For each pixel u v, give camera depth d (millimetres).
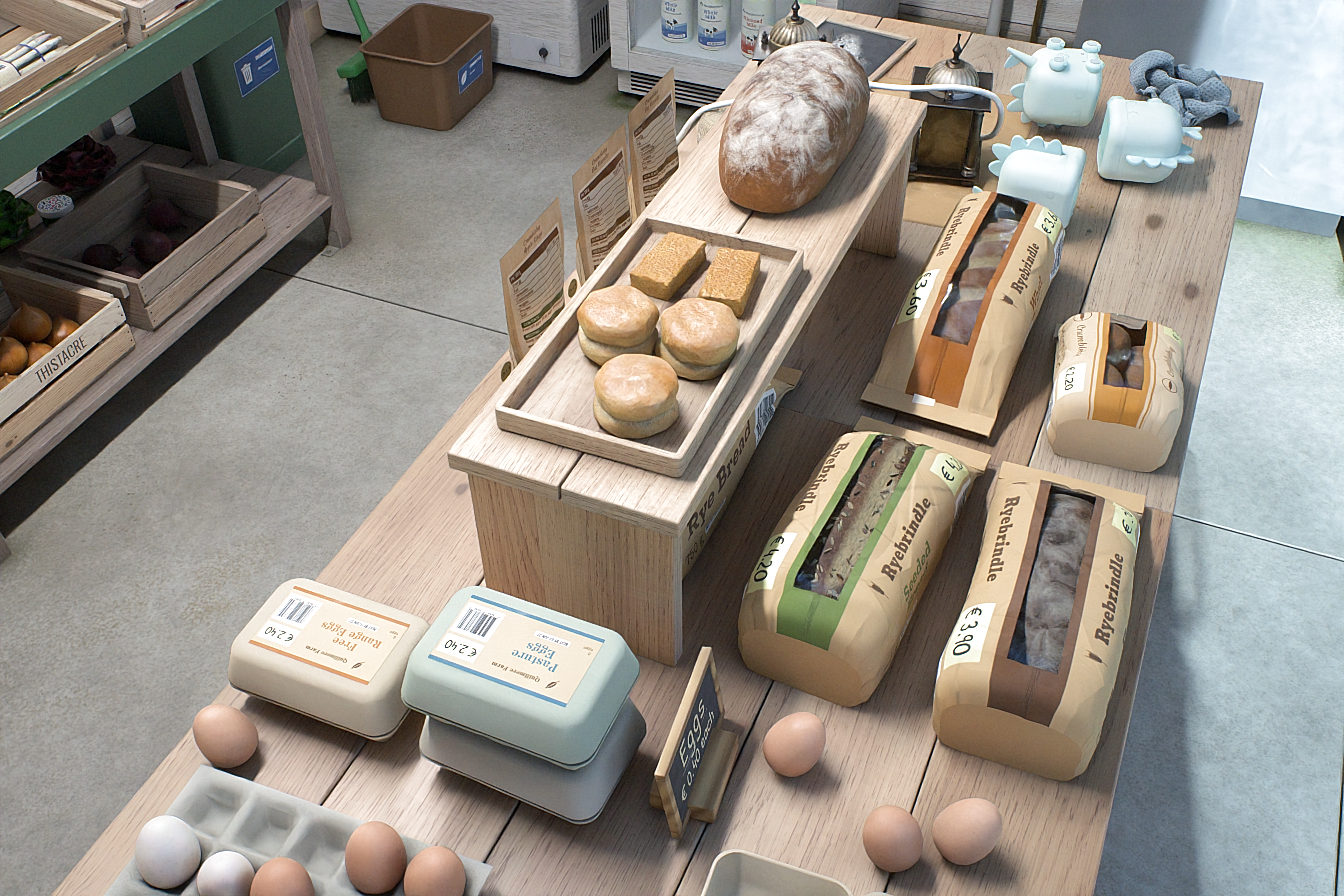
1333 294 2818
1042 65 1661
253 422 2549
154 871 906
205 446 2499
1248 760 1959
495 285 2876
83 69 2143
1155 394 1212
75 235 2658
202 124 2937
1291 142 2798
